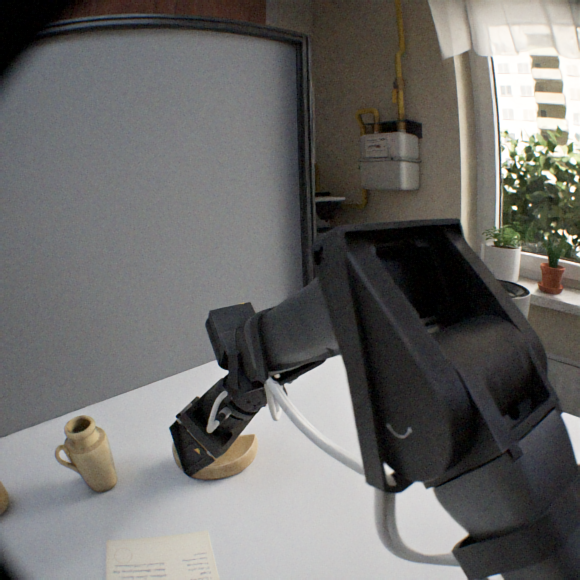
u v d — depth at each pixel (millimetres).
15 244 492
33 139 456
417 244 210
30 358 557
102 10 677
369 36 1430
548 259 1240
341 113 1708
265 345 317
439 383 140
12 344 522
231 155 784
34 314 552
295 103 859
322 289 191
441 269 215
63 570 289
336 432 618
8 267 490
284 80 814
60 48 412
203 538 395
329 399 717
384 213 1714
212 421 402
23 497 385
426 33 1233
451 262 222
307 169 907
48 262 555
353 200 1823
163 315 766
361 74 1546
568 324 1218
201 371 830
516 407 162
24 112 418
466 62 1278
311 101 855
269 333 305
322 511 452
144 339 744
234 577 343
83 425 452
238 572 351
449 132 1354
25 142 445
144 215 682
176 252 755
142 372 755
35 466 463
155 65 583
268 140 839
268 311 319
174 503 450
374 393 172
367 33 1430
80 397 653
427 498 462
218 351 451
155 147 654
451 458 139
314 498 475
